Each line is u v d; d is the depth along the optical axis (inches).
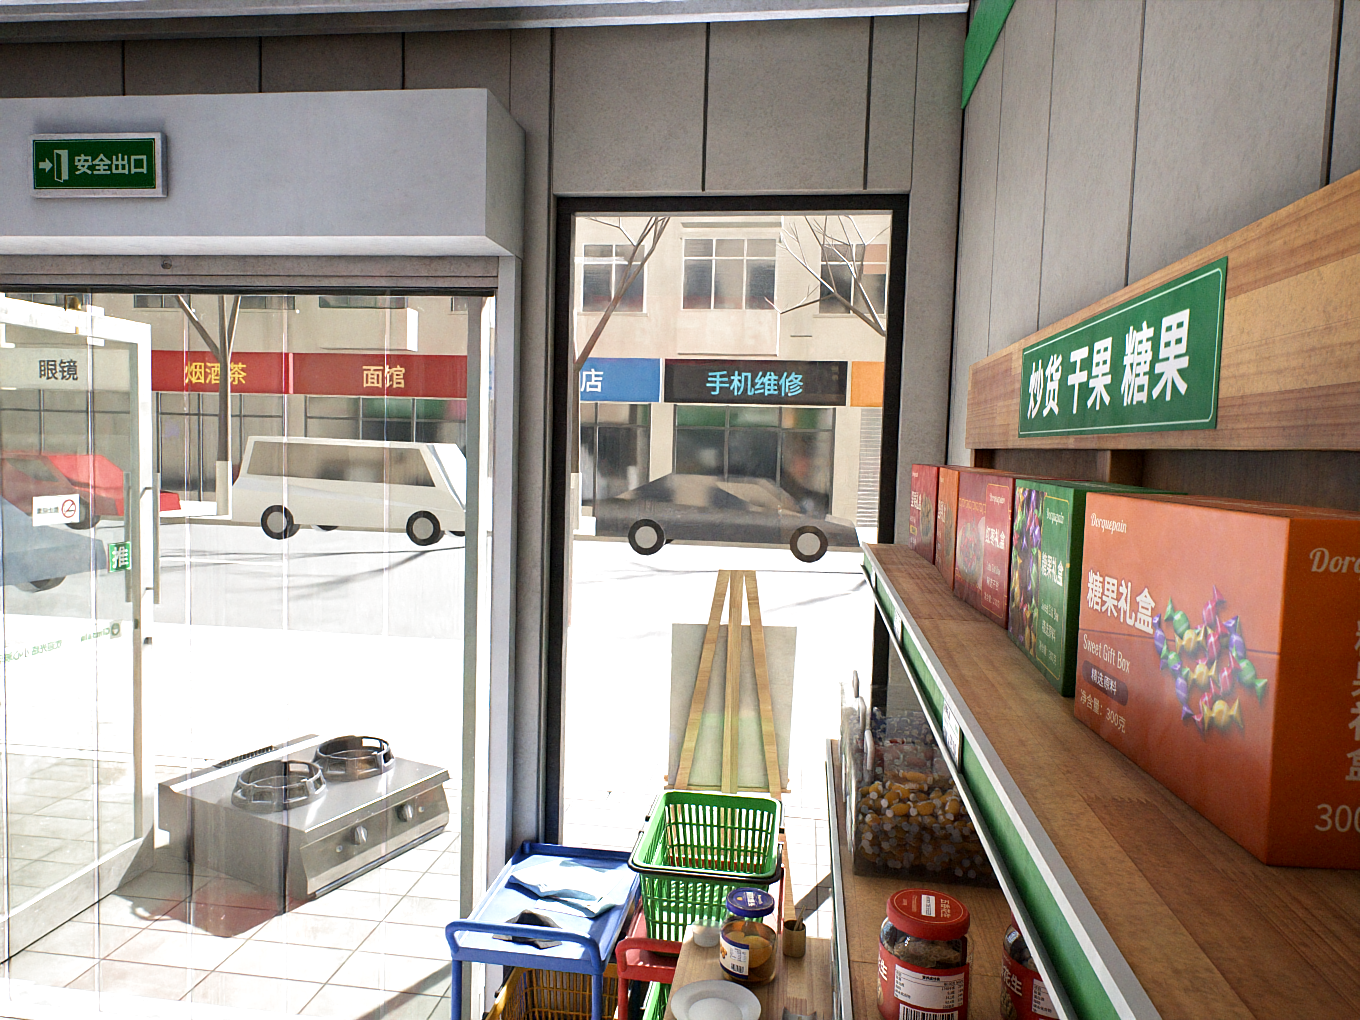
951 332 92.49
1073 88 52.08
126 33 99.28
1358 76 24.60
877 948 40.44
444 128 86.32
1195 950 13.03
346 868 146.87
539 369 98.63
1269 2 29.66
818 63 92.65
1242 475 27.57
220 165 89.69
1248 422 23.95
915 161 91.91
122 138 90.02
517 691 101.20
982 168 79.77
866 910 43.72
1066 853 16.04
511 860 97.25
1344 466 22.41
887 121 92.05
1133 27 42.47
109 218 91.67
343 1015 113.70
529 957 79.47
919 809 48.15
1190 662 18.47
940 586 47.17
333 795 154.03
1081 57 50.74
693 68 94.42
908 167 92.04
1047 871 15.14
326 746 170.07
